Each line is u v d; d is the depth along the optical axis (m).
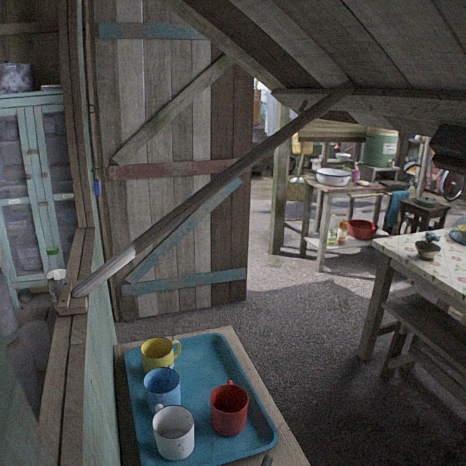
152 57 1.749
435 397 1.653
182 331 2.238
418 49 0.395
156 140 1.929
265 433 0.735
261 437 0.730
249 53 0.800
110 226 2.185
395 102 0.532
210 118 1.988
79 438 0.342
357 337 2.173
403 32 0.384
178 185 2.071
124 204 2.009
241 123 2.045
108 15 1.596
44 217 2.098
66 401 0.390
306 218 3.122
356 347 2.080
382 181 2.969
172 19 1.701
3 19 1.923
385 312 2.431
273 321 2.352
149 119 1.872
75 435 0.346
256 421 0.771
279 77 0.833
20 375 0.747
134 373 0.905
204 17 0.742
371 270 3.057
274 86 0.925
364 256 3.336
